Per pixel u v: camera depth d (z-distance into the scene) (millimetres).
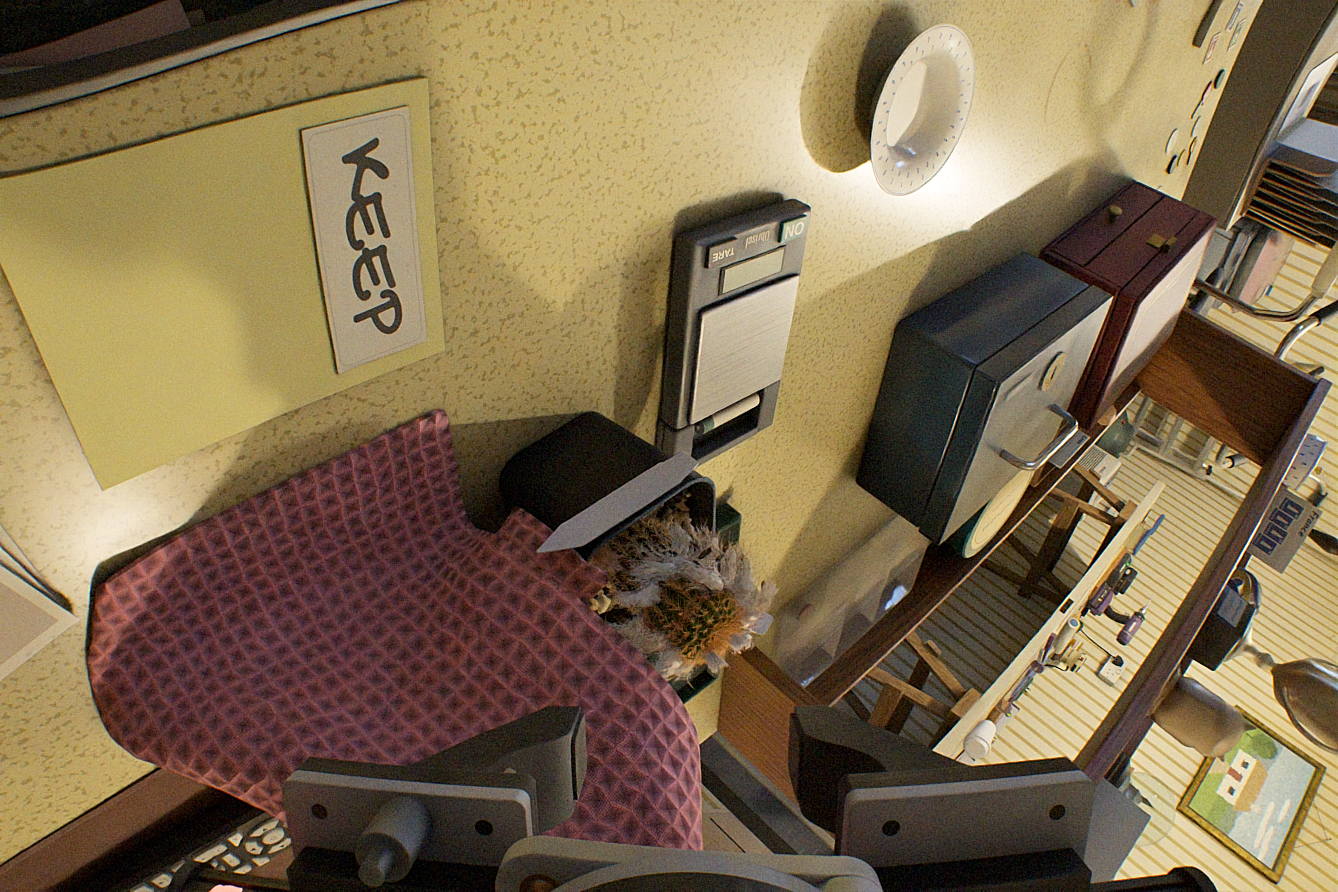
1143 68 637
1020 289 597
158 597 261
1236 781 2818
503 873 103
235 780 253
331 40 207
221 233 215
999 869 115
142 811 309
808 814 173
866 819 119
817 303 467
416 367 298
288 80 205
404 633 316
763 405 456
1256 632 3351
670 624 321
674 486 337
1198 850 2637
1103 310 602
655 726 296
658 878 92
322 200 232
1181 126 813
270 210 223
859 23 355
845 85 374
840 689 791
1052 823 119
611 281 344
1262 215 1572
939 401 549
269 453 271
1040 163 582
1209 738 632
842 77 370
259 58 196
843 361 528
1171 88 721
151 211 196
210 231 212
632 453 355
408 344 287
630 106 297
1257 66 1371
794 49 337
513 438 356
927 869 118
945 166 483
